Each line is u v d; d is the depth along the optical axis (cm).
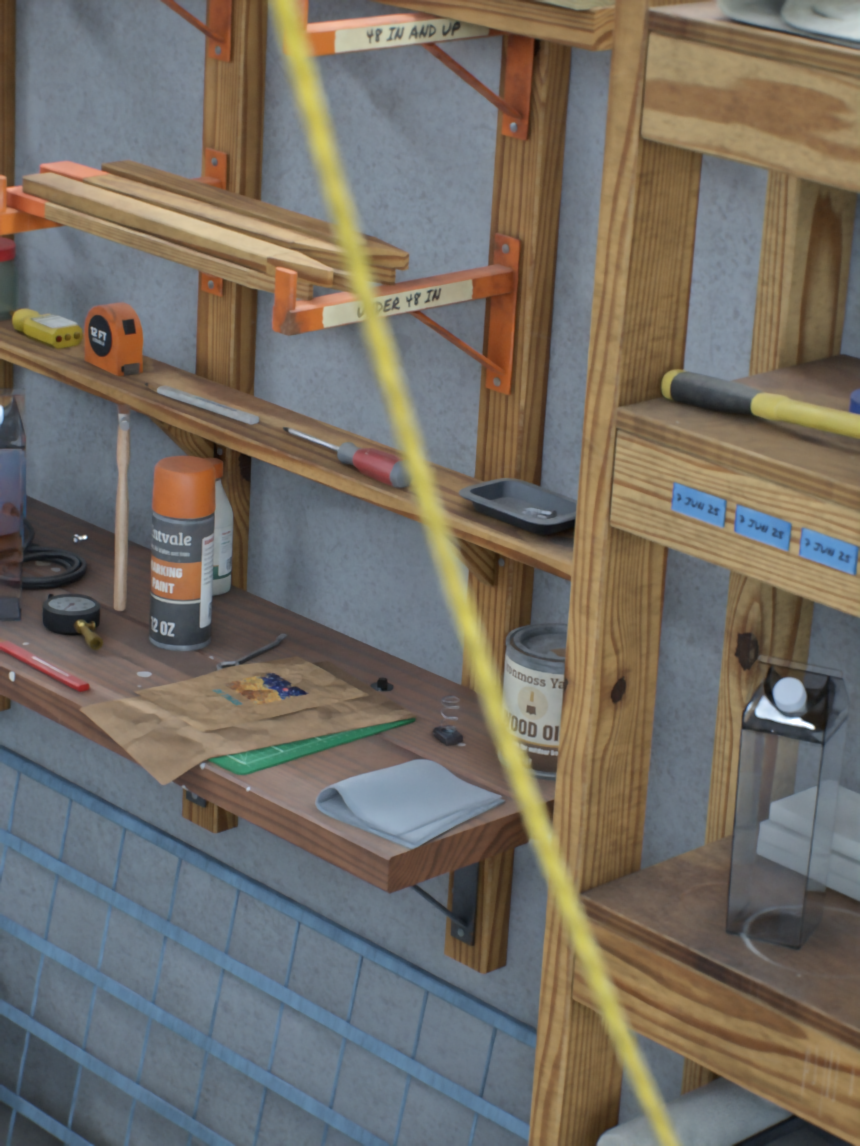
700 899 276.9
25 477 356.0
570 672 271.5
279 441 322.9
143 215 302.4
